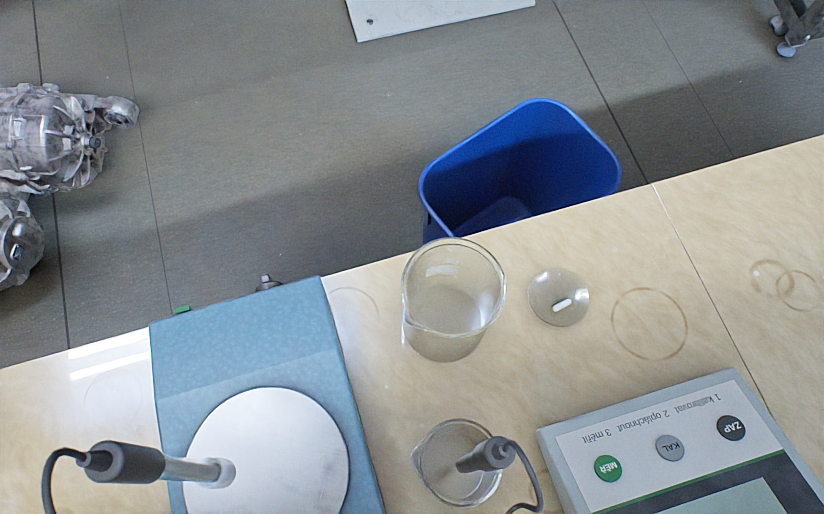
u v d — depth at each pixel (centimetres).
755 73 165.0
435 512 51.4
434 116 161.7
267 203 153.1
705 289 58.3
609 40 170.0
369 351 56.6
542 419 54.1
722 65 166.2
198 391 49.0
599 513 46.7
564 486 48.4
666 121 159.9
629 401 52.0
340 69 167.9
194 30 173.9
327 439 46.6
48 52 171.9
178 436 47.7
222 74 168.0
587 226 60.9
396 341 56.9
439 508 51.5
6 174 135.9
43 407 55.2
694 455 48.6
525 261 59.6
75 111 139.0
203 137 160.6
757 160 63.3
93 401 55.4
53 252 149.2
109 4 178.0
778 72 165.0
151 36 173.4
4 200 132.8
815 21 152.4
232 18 175.3
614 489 47.6
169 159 158.3
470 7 173.4
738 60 166.7
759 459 47.9
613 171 113.4
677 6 174.0
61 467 53.3
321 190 154.2
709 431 49.7
